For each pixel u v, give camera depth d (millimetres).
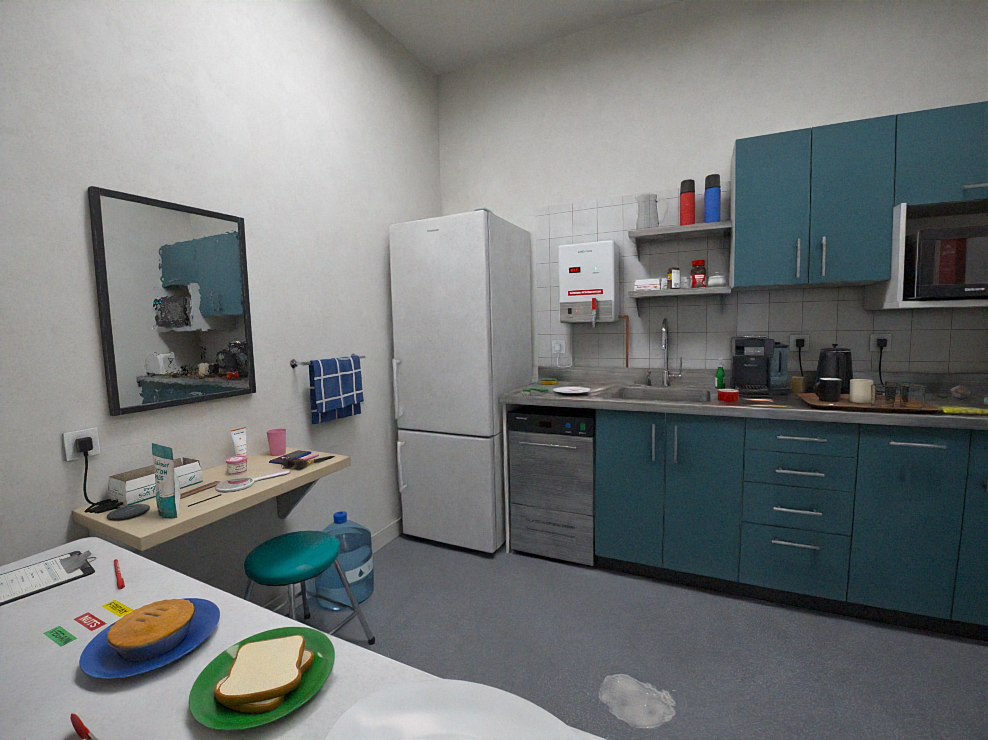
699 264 2282
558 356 2756
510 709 559
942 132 1651
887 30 1927
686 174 2361
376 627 1827
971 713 1290
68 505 1234
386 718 555
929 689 1393
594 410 2323
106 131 1298
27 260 1144
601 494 2130
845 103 2027
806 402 1829
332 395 2053
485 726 545
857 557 1694
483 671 1576
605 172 2545
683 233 2244
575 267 2475
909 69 1909
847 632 1689
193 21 1515
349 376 2147
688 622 1800
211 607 793
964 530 1538
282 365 1903
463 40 2588
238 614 799
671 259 2430
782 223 1922
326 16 2069
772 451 1796
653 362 2526
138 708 590
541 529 2307
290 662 638
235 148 1681
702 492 1928
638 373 2561
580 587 2075
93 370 1288
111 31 1294
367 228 2374
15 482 1129
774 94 2148
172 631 689
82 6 1224
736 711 1365
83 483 1267
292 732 556
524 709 554
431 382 2393
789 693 1421
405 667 667
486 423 2269
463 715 561
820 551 1749
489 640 1736
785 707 1368
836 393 1824
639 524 2063
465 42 2608
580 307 2483
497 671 1574
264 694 583
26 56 1120
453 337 2305
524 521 2346
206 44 1561
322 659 671
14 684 625
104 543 1076
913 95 1913
